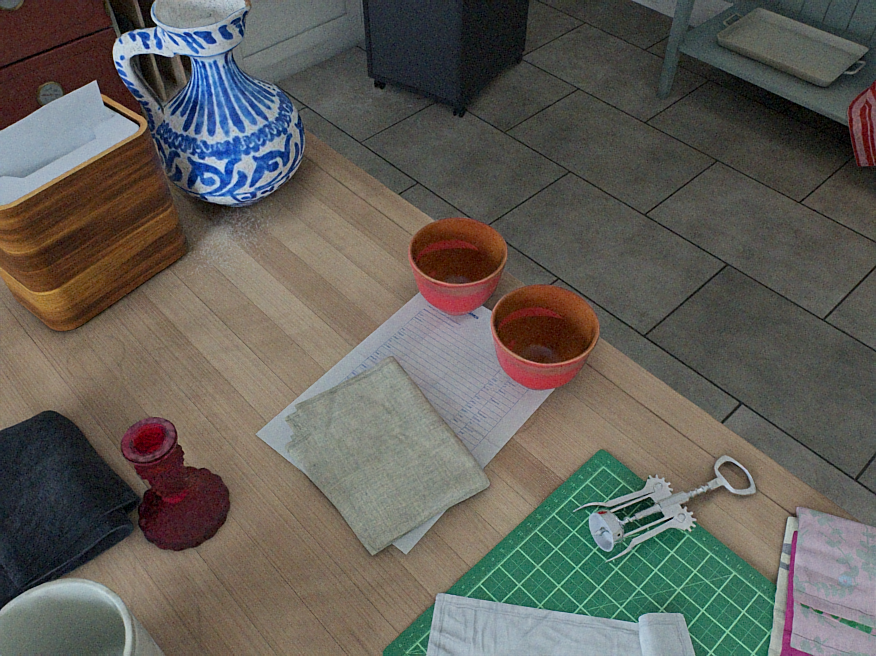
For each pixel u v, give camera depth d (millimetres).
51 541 702
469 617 677
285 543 728
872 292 2189
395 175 2551
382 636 671
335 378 855
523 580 700
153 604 690
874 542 712
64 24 2150
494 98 2845
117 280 912
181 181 968
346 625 677
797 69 2497
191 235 1011
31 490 729
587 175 2545
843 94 2457
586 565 709
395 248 993
